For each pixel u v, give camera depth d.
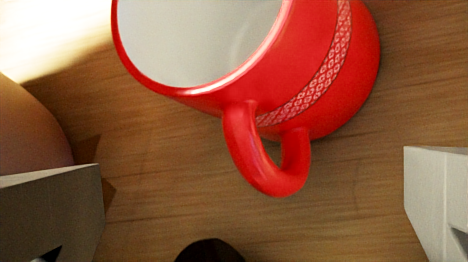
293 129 0.300
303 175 0.286
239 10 0.345
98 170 0.110
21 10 0.443
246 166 0.256
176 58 0.309
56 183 0.093
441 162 0.093
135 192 0.371
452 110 0.299
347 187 0.315
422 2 0.315
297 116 0.290
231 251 0.317
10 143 0.324
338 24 0.273
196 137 0.360
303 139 0.299
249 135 0.254
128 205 0.372
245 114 0.256
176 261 0.314
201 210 0.349
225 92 0.250
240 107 0.257
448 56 0.305
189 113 0.365
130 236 0.367
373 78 0.313
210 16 0.332
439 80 0.304
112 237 0.373
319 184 0.322
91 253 0.105
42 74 0.423
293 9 0.240
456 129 0.297
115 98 0.391
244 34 0.353
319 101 0.288
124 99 0.388
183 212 0.354
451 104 0.300
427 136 0.302
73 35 0.417
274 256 0.325
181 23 0.316
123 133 0.383
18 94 0.362
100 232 0.110
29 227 0.084
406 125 0.308
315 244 0.317
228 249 0.316
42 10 0.434
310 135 0.316
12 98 0.348
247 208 0.337
